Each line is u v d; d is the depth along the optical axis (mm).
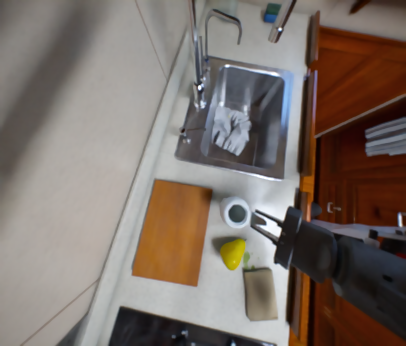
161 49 298
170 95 370
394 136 712
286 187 362
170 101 379
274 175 367
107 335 285
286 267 171
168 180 360
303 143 384
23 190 124
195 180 361
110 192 237
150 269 296
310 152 351
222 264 319
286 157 381
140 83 253
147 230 313
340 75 702
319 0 469
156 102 326
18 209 124
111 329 288
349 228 426
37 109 122
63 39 129
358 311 742
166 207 325
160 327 285
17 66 105
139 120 275
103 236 244
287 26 492
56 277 173
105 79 181
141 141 298
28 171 125
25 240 134
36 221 139
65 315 200
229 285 310
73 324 219
